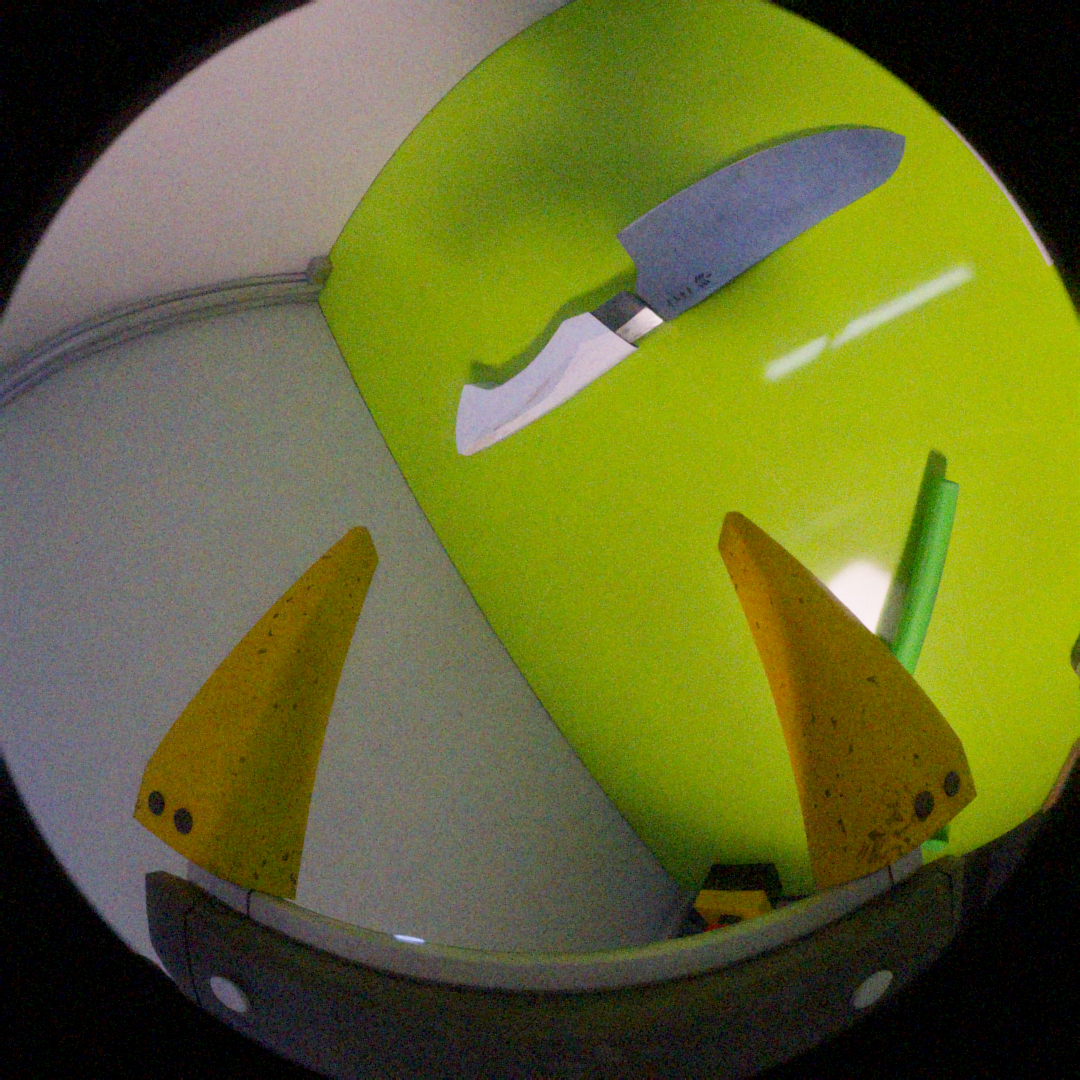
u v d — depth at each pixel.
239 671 0.056
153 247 0.115
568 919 0.235
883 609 0.146
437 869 0.199
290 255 0.232
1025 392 0.062
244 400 0.222
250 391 0.227
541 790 0.279
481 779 0.252
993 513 0.094
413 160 0.184
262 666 0.057
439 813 0.220
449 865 0.205
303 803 0.053
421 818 0.211
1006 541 0.091
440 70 0.118
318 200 0.194
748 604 0.081
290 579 0.216
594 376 0.178
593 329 0.163
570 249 0.169
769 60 0.052
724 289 0.140
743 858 0.259
